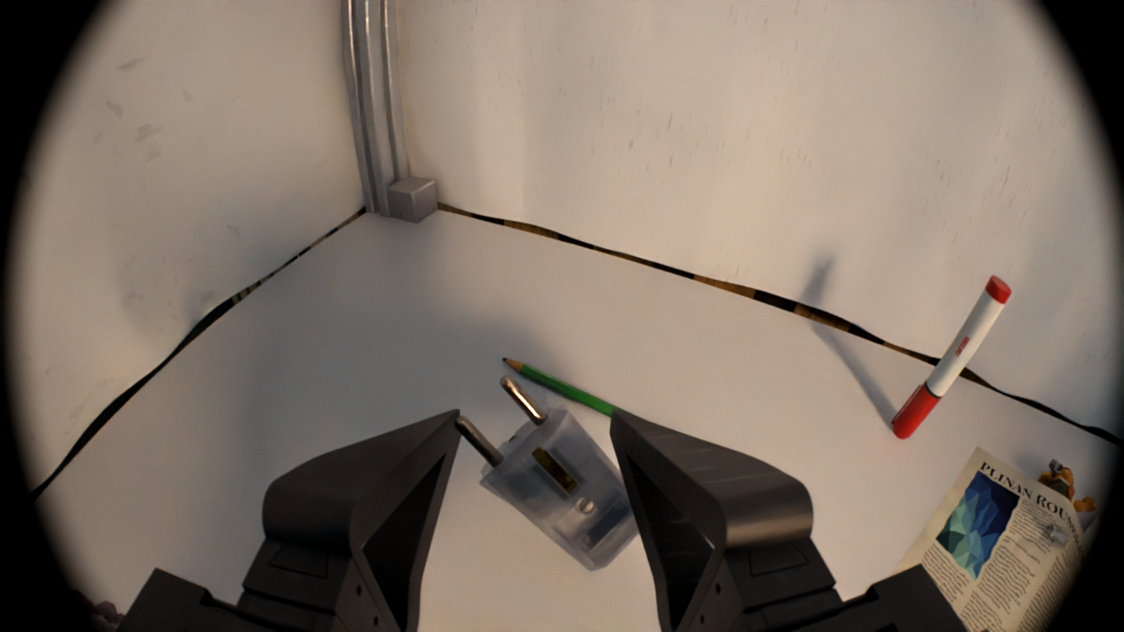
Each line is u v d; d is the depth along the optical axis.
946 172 0.226
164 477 0.184
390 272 0.363
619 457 0.133
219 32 0.209
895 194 0.264
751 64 0.257
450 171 0.432
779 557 0.064
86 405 0.190
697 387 0.281
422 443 0.102
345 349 0.289
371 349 0.291
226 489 0.191
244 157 0.286
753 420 0.261
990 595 0.138
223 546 0.164
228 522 0.176
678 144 0.319
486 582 0.179
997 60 0.157
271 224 0.340
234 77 0.243
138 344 0.232
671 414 0.264
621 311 0.337
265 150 0.305
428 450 0.106
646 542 0.107
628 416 0.132
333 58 0.333
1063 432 0.228
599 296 0.350
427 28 0.340
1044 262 0.208
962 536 0.176
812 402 0.272
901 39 0.196
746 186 0.318
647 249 0.389
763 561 0.064
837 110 0.253
